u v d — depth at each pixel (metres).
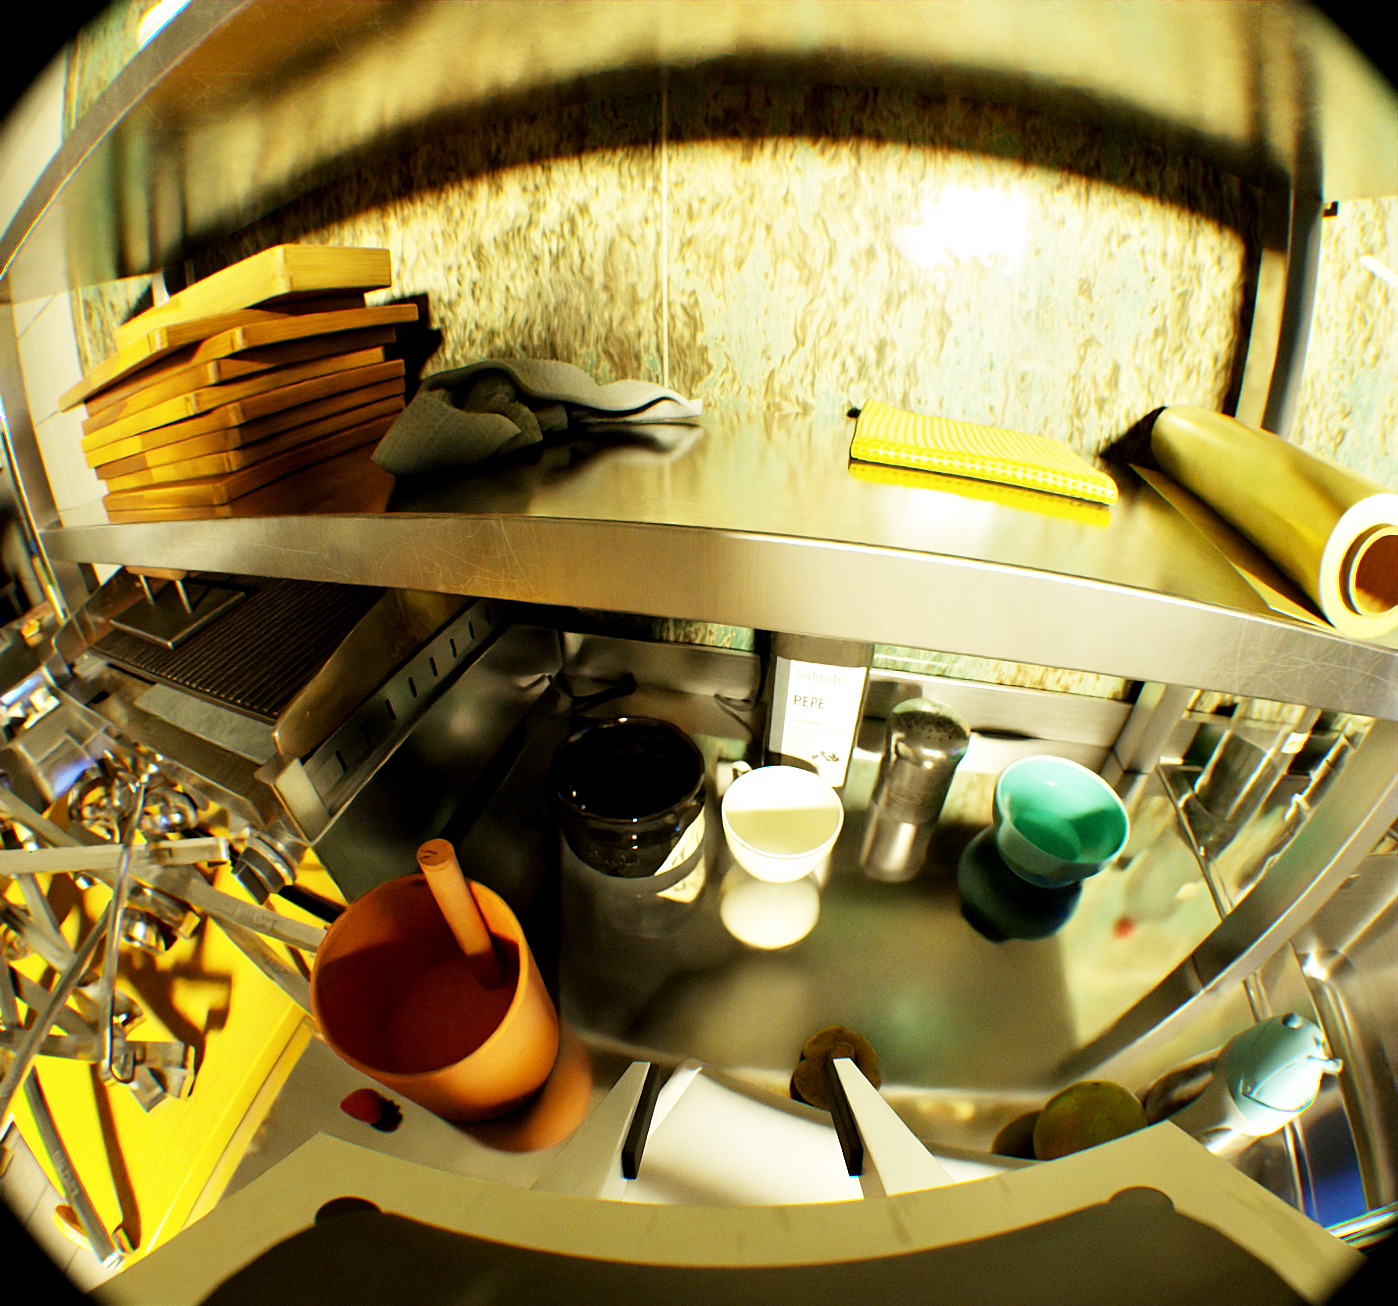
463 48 0.201
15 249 0.159
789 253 0.390
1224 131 0.171
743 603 0.212
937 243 0.357
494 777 0.516
